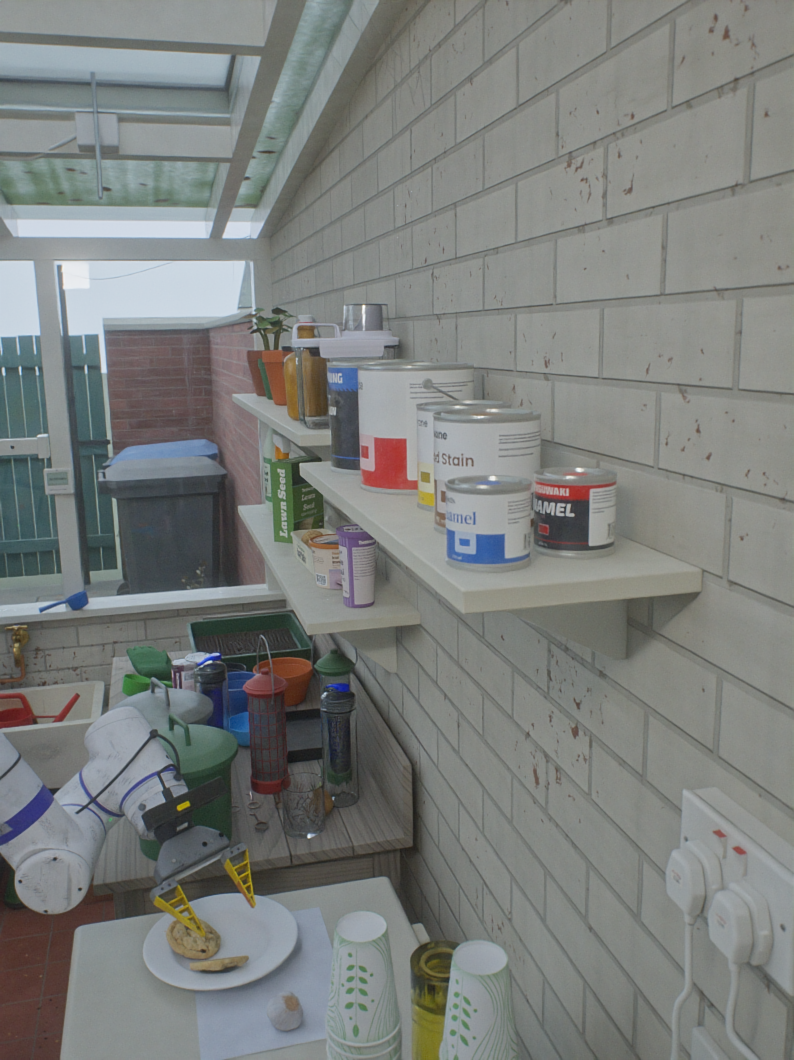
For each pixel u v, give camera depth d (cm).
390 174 164.0
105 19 154.8
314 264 239.7
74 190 279.6
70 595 321.6
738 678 74.7
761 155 67.6
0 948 283.3
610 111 88.2
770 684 70.8
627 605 91.5
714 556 76.8
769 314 67.9
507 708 125.9
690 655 81.3
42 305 302.1
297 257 264.1
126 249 304.8
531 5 103.4
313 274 242.0
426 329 149.7
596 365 94.4
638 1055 96.0
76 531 318.1
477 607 73.8
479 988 88.9
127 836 174.3
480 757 138.4
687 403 79.0
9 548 698.7
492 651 130.1
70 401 675.7
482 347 125.7
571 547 82.5
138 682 238.0
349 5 165.5
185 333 698.4
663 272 81.2
